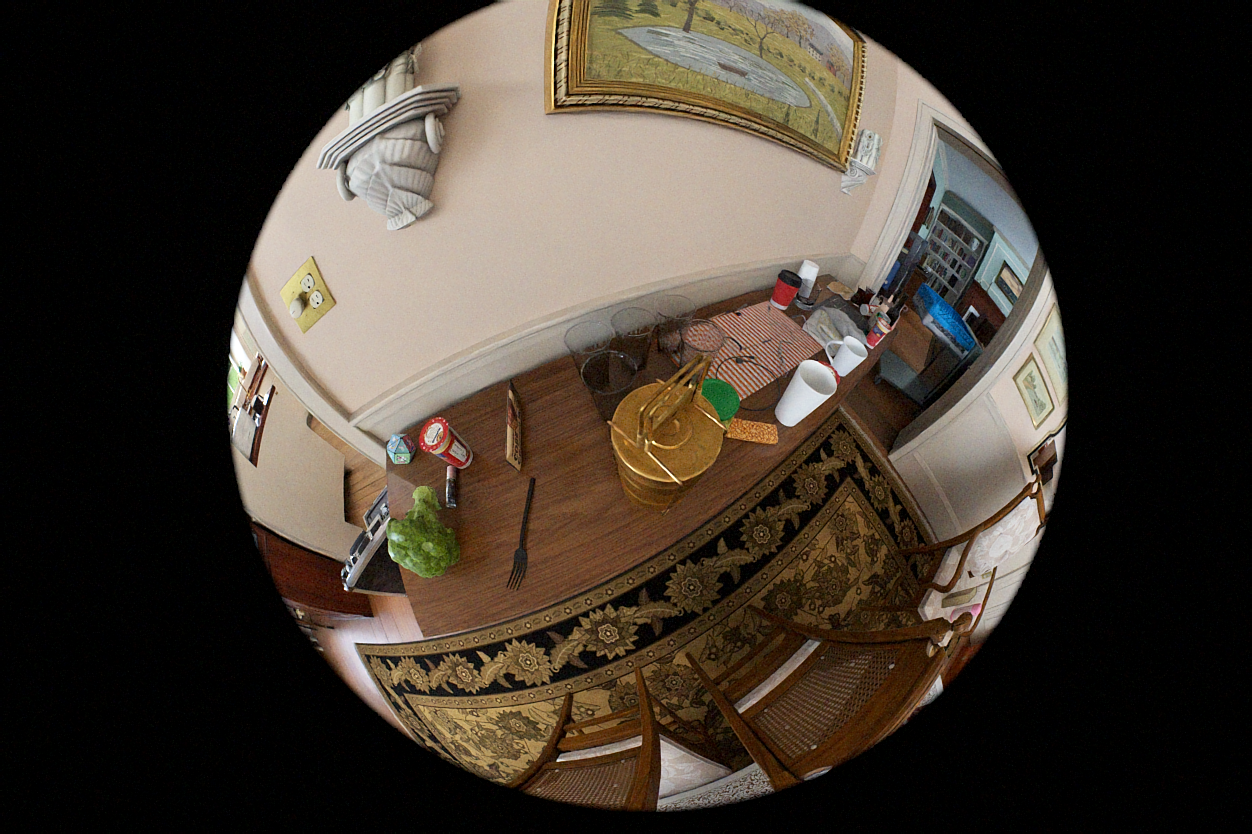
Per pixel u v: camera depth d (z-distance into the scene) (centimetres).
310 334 18.7
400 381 40.8
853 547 97.1
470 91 12.7
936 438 92.1
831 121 36.1
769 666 43.1
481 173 25.4
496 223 33.4
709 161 42.1
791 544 101.9
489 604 29.5
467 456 43.3
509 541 36.9
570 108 21.5
